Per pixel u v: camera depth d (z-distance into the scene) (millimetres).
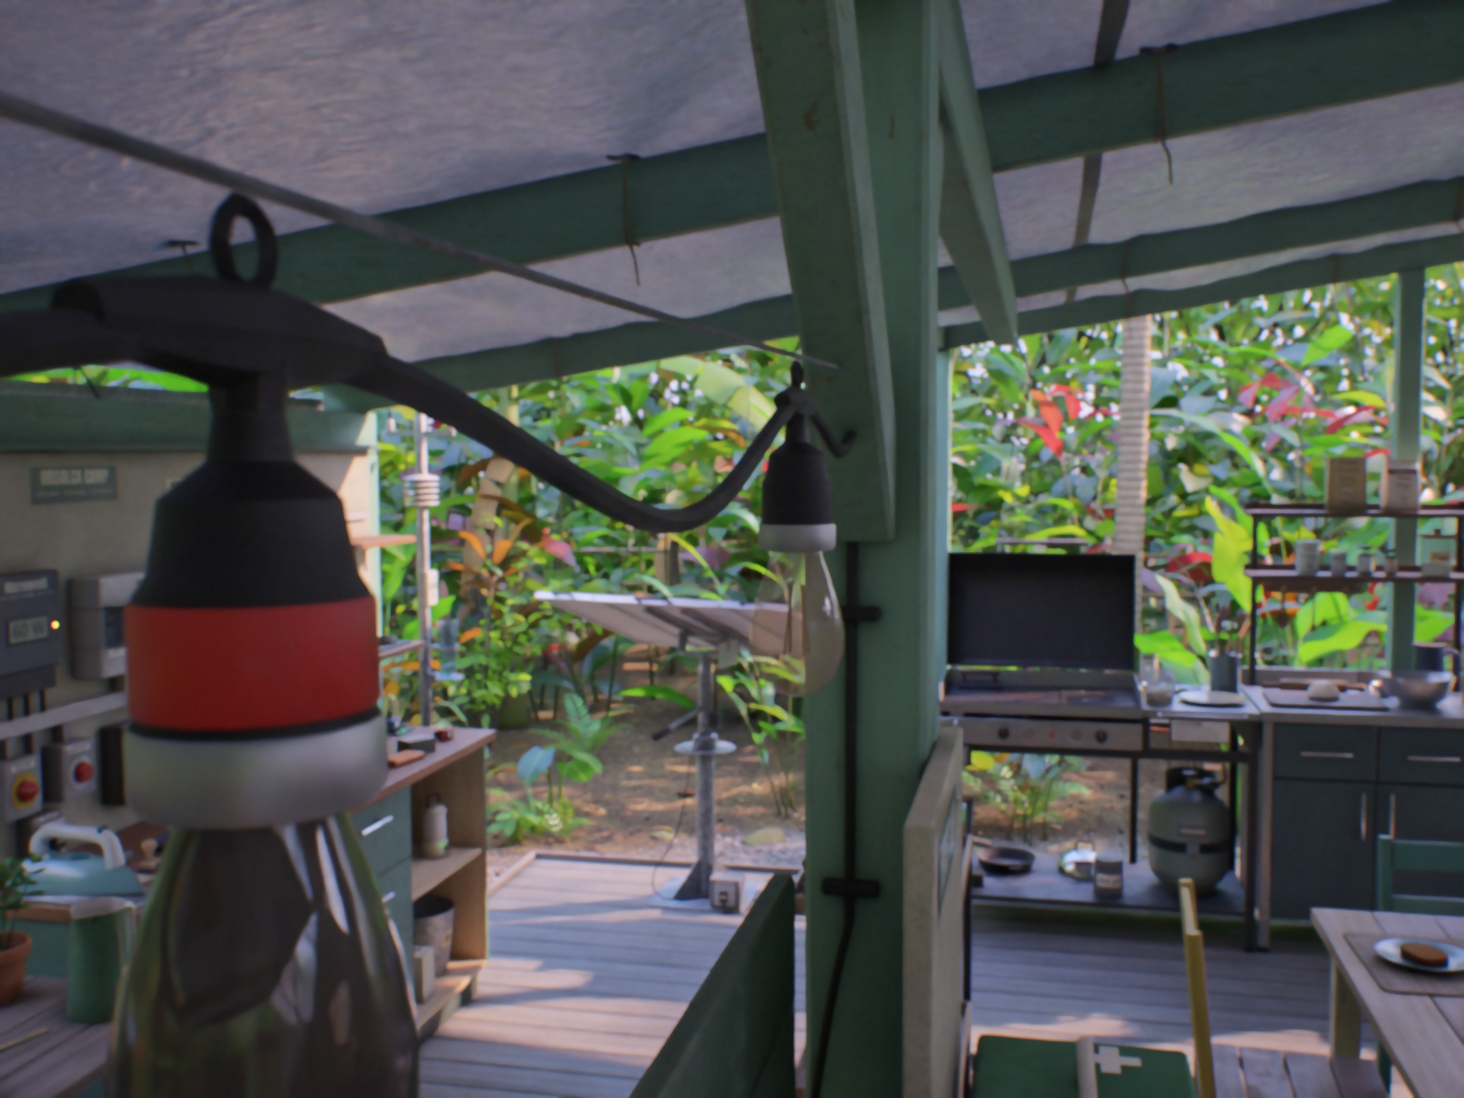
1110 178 2794
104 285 183
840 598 988
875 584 982
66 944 2874
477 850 4635
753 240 2943
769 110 720
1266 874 4999
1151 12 1846
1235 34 2191
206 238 2504
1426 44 2132
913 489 971
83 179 1858
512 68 1636
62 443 3169
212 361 202
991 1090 985
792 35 686
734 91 1931
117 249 2480
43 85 1509
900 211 960
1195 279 4865
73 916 2500
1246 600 6887
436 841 4542
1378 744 4882
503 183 2452
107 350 182
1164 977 4791
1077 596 5640
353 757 216
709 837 5663
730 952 819
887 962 999
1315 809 4931
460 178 2195
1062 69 2180
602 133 1955
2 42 1380
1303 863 4952
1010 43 1947
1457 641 5281
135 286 188
